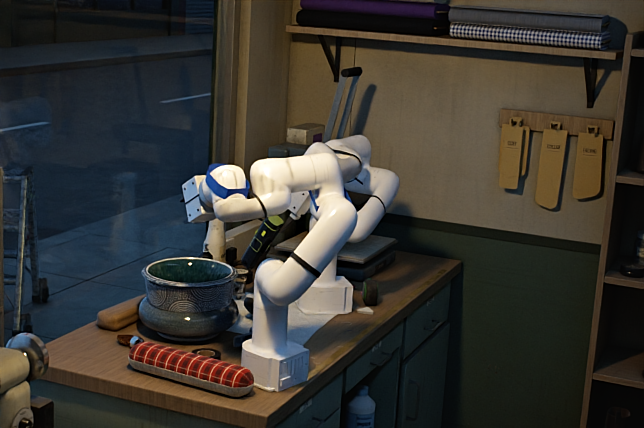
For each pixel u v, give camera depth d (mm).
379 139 3746
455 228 3693
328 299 3026
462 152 3638
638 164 3200
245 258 3041
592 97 3415
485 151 3607
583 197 3477
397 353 3268
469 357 3760
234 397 2424
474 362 3756
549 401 3676
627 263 3271
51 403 2277
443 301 3623
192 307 2702
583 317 3578
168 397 2426
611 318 3529
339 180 2460
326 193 2457
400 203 3758
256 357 2478
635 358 3428
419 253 3763
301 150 3473
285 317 2499
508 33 3324
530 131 3536
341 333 2886
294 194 2945
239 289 3100
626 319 3511
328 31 3533
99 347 2680
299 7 3774
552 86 3483
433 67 3625
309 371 2604
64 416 2564
